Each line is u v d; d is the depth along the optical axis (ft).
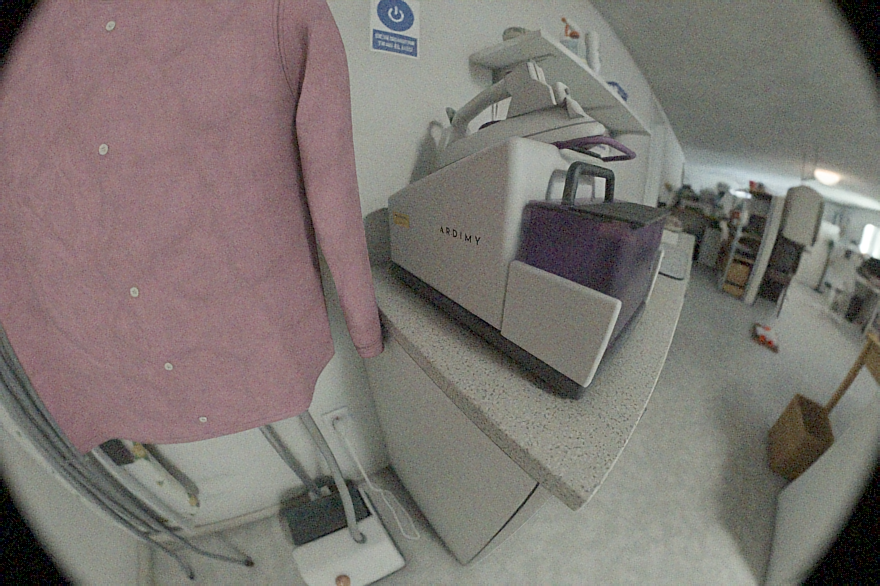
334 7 1.044
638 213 0.624
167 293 0.614
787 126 2.627
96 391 0.453
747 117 3.648
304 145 0.759
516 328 0.824
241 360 0.843
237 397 0.872
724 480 1.613
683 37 2.194
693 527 1.294
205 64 0.463
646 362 0.807
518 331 0.819
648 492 2.000
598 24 2.582
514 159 0.684
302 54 0.671
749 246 6.815
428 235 1.154
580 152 0.941
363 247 1.053
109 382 0.483
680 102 4.932
